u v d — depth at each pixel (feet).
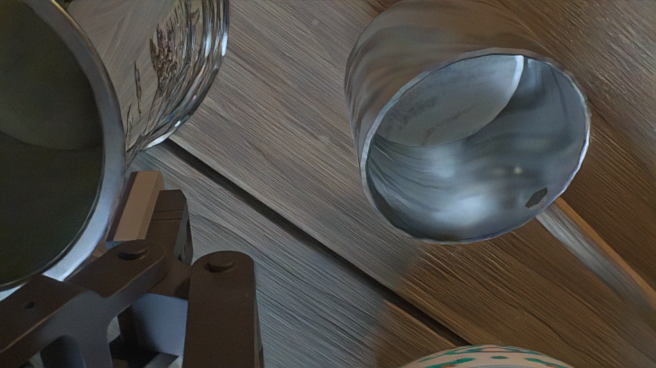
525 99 1.059
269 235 1.161
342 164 1.127
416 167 1.073
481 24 0.915
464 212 1.032
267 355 1.221
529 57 0.885
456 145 1.100
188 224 0.783
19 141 1.073
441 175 1.071
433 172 1.072
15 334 0.559
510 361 1.015
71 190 0.937
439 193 1.050
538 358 1.038
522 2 1.058
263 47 1.078
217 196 1.143
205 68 1.064
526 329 1.207
